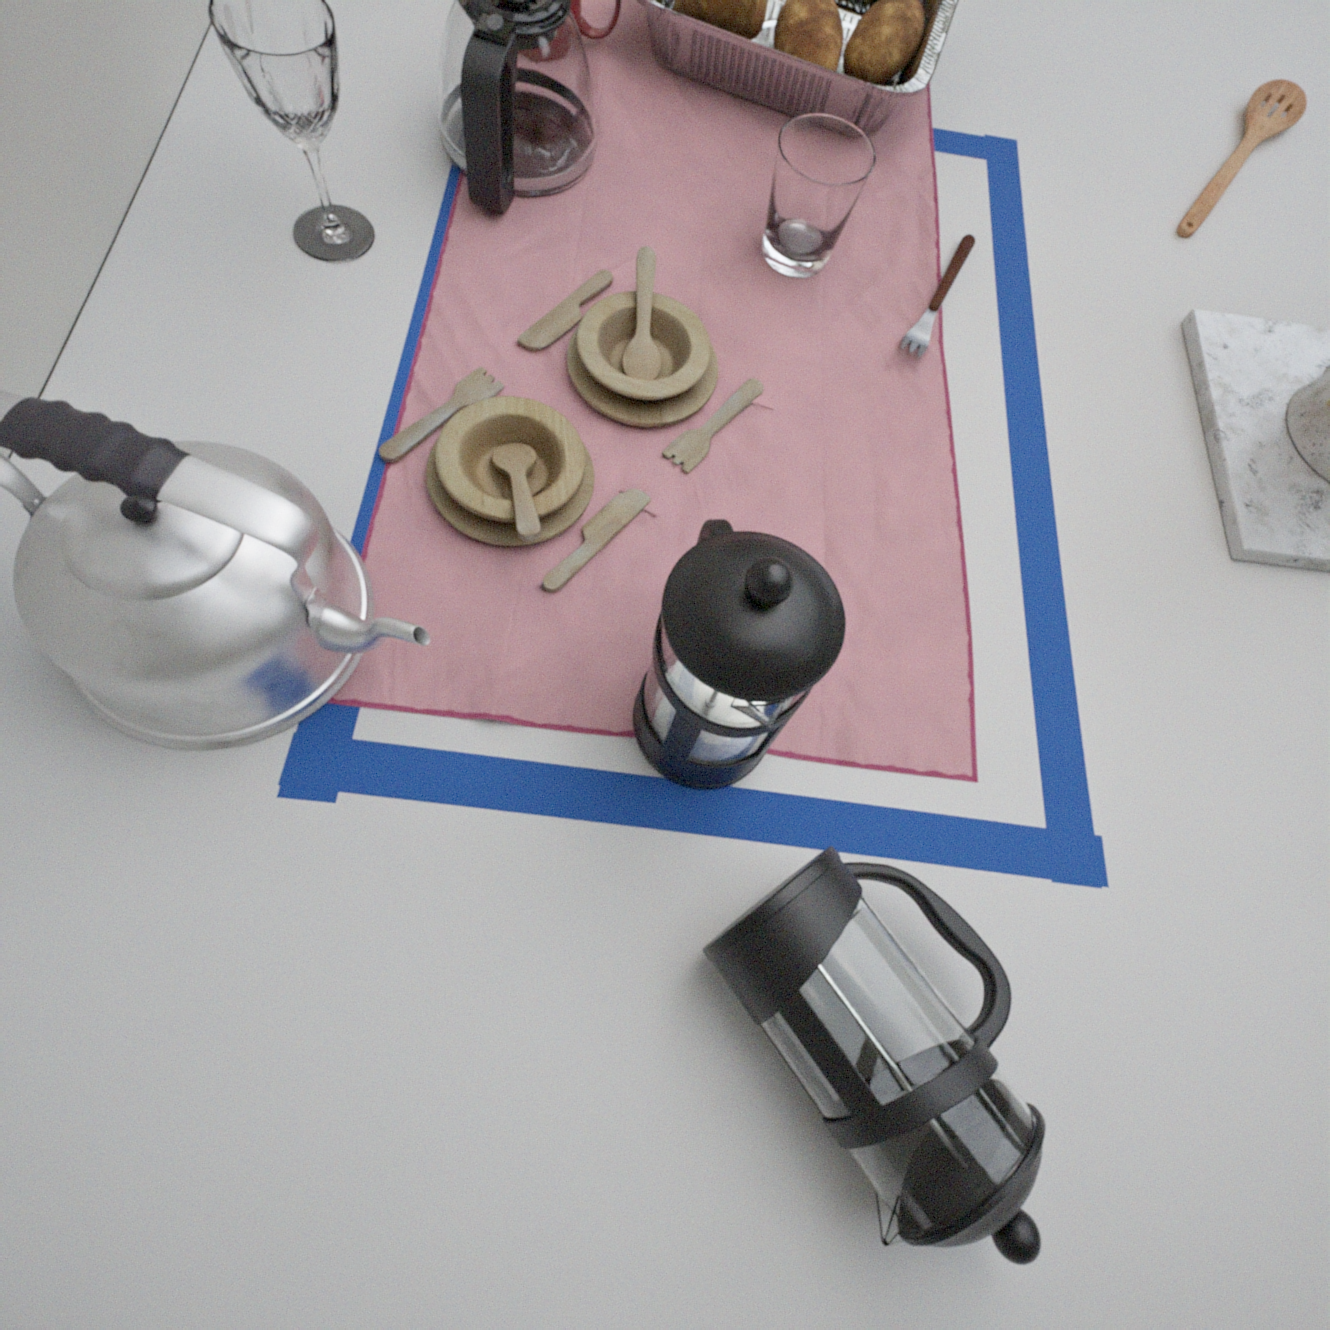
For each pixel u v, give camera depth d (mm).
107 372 695
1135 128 1018
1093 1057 587
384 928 557
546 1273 497
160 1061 513
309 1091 516
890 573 722
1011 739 676
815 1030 483
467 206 823
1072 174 971
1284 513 786
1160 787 677
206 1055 517
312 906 556
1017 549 752
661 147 896
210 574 510
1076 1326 525
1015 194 944
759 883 602
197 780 578
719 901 593
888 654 690
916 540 740
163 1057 514
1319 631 760
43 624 508
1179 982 616
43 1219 479
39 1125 495
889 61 922
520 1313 489
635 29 964
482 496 655
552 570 670
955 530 750
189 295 736
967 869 627
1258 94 1045
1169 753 690
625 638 663
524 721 624
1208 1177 568
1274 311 922
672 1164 526
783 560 474
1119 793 670
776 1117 544
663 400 746
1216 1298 542
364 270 775
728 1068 552
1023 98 1014
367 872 569
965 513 760
